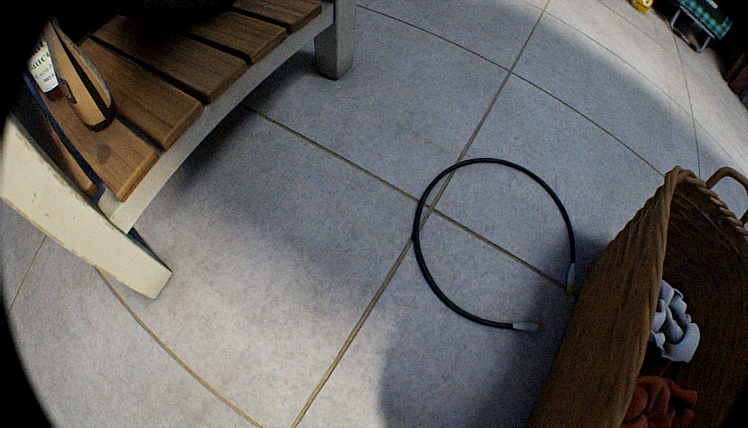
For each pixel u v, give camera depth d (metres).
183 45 0.330
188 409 0.319
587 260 0.447
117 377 0.315
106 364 0.319
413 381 0.366
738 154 0.650
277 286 0.395
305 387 0.351
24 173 0.136
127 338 0.340
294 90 0.519
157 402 0.314
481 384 0.369
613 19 0.799
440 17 0.642
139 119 0.282
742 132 0.719
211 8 0.365
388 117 0.511
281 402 0.341
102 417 0.285
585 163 0.520
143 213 0.411
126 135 0.273
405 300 0.404
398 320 0.394
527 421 0.348
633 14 0.869
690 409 0.246
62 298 0.339
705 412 0.249
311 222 0.432
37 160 0.145
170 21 0.353
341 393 0.353
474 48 0.607
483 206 0.465
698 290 0.367
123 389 0.311
